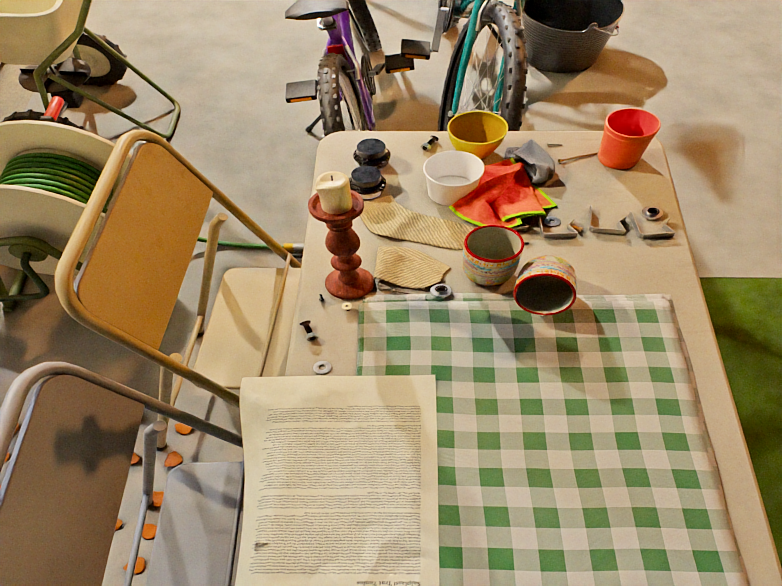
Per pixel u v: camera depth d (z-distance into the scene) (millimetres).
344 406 1022
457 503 937
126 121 2475
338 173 927
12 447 1761
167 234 1226
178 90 2571
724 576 878
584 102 2500
